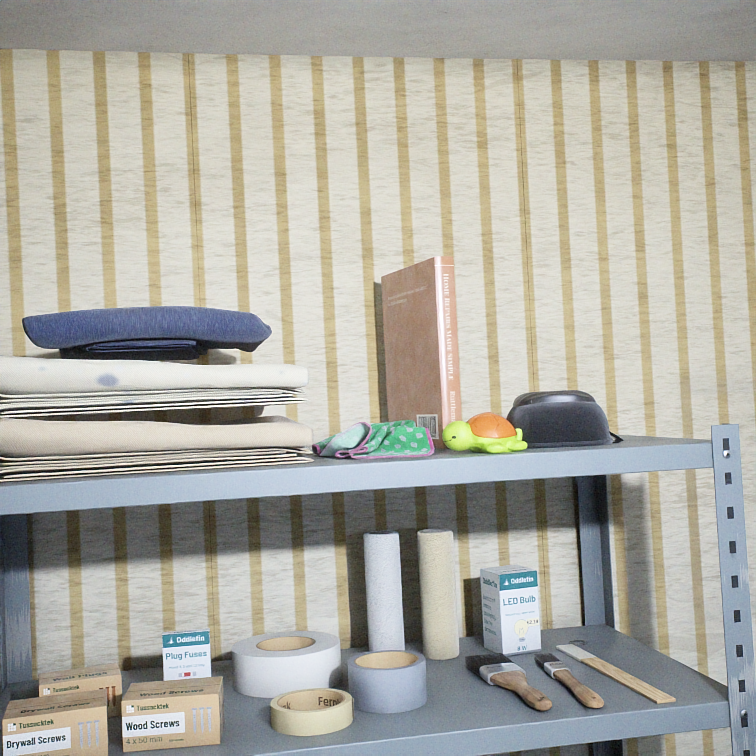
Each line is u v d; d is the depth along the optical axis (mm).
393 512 1547
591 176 1630
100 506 1045
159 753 1085
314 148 1545
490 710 1174
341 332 1543
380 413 1549
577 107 1630
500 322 1592
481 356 1584
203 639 1282
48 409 1095
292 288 1531
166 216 1499
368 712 1187
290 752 1072
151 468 1111
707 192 1668
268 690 1269
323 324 1538
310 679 1277
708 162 1670
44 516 1451
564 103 1626
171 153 1504
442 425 1319
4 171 1458
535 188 1611
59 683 1206
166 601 1478
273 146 1534
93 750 1076
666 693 1209
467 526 1569
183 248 1502
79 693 1136
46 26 1389
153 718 1098
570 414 1233
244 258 1519
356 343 1546
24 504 1031
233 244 1516
